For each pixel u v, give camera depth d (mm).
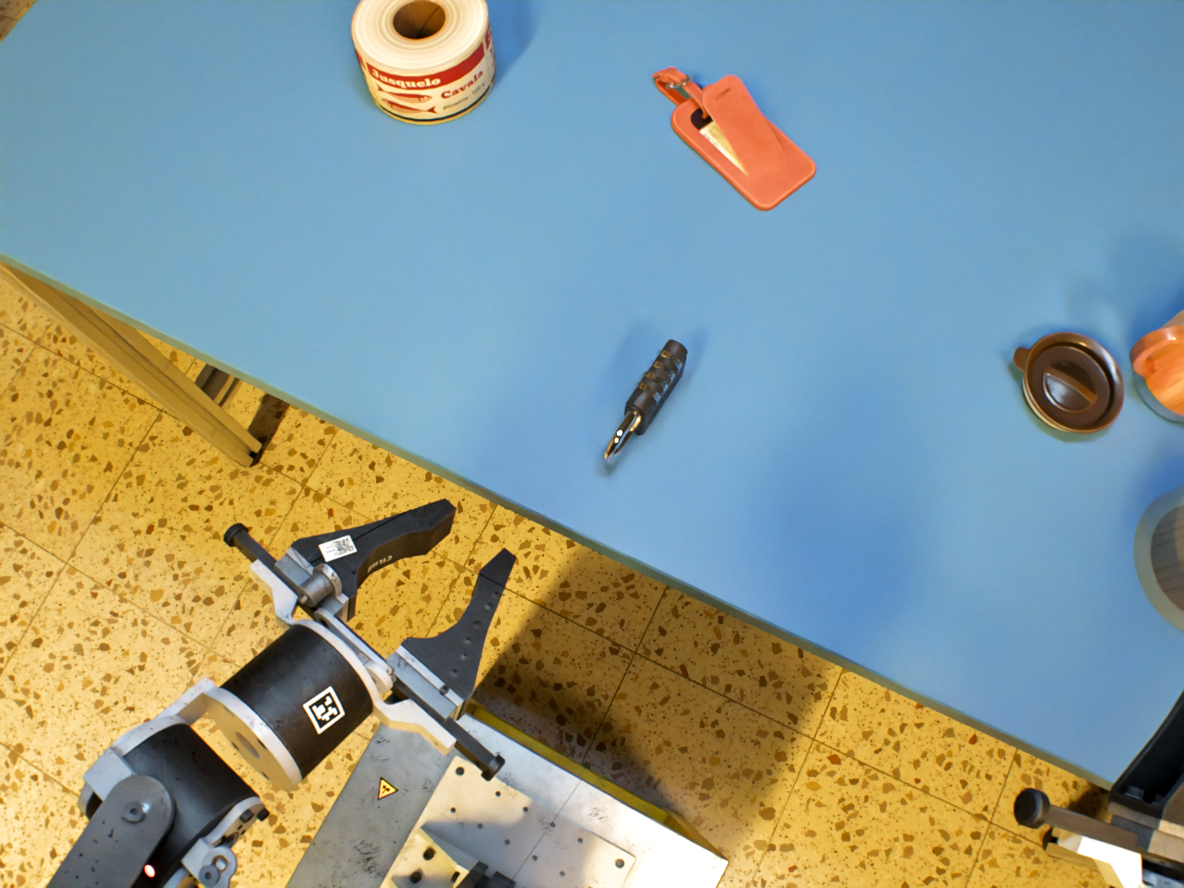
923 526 581
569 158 671
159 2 731
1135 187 661
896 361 617
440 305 634
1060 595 565
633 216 654
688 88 670
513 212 657
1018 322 625
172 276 645
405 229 654
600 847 815
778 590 569
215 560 1393
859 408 606
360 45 633
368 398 613
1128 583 566
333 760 1299
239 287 641
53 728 1313
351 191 665
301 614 1366
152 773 333
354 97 692
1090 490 586
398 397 613
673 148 673
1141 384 600
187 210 663
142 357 1058
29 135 690
